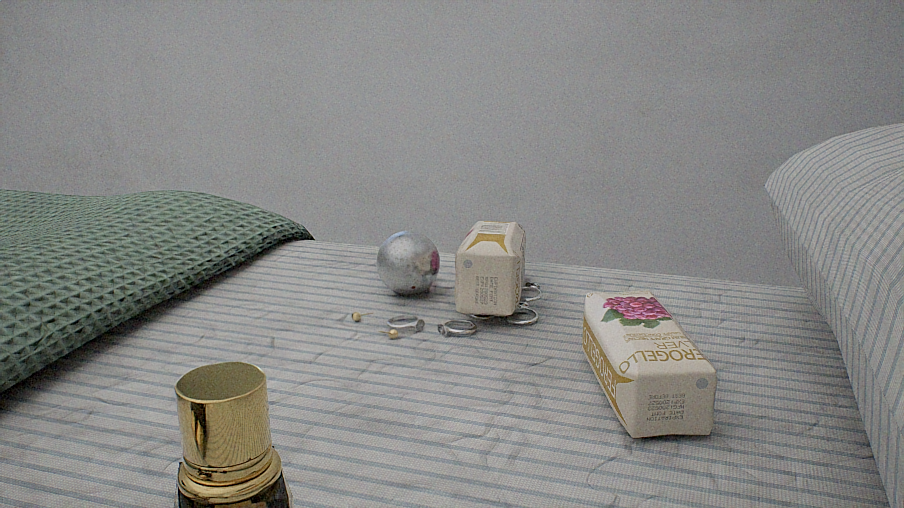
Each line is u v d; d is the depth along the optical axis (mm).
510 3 1555
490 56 1596
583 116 1576
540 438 399
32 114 1975
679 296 565
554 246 1672
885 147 413
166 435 403
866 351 282
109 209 658
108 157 1944
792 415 418
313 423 413
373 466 377
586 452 387
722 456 383
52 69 1918
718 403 430
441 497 355
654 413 386
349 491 359
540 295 565
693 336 508
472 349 492
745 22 1442
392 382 453
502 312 508
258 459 236
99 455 387
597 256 1651
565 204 1639
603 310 446
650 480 366
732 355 483
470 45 1602
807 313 537
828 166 434
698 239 1579
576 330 517
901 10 1365
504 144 1640
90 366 474
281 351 491
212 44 1772
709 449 389
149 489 361
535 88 1588
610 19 1509
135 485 364
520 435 401
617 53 1523
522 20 1558
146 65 1838
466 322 524
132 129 1900
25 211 710
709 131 1514
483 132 1646
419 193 1728
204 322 532
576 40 1538
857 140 446
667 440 396
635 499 353
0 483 366
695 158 1536
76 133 1952
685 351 394
